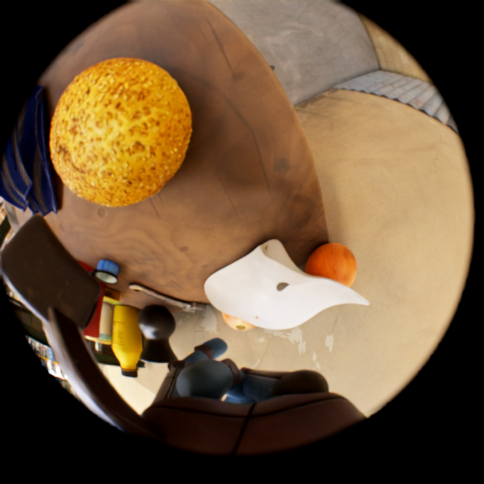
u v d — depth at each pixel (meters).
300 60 0.424
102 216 0.081
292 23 0.222
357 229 0.215
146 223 0.097
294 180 0.097
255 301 0.179
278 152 0.079
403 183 0.163
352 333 0.128
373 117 0.272
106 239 0.098
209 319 0.309
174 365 0.056
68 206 0.063
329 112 0.435
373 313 0.123
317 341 0.158
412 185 0.143
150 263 0.136
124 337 0.198
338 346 0.129
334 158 0.326
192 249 0.130
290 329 0.200
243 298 0.181
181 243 0.121
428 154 0.103
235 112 0.059
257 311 0.175
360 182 0.247
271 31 0.288
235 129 0.066
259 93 0.053
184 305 0.247
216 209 0.102
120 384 0.276
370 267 0.167
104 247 0.104
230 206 0.103
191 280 0.181
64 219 0.068
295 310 0.158
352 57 0.313
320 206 0.124
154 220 0.097
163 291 0.202
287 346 0.181
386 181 0.199
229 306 0.177
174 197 0.087
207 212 0.102
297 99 0.618
